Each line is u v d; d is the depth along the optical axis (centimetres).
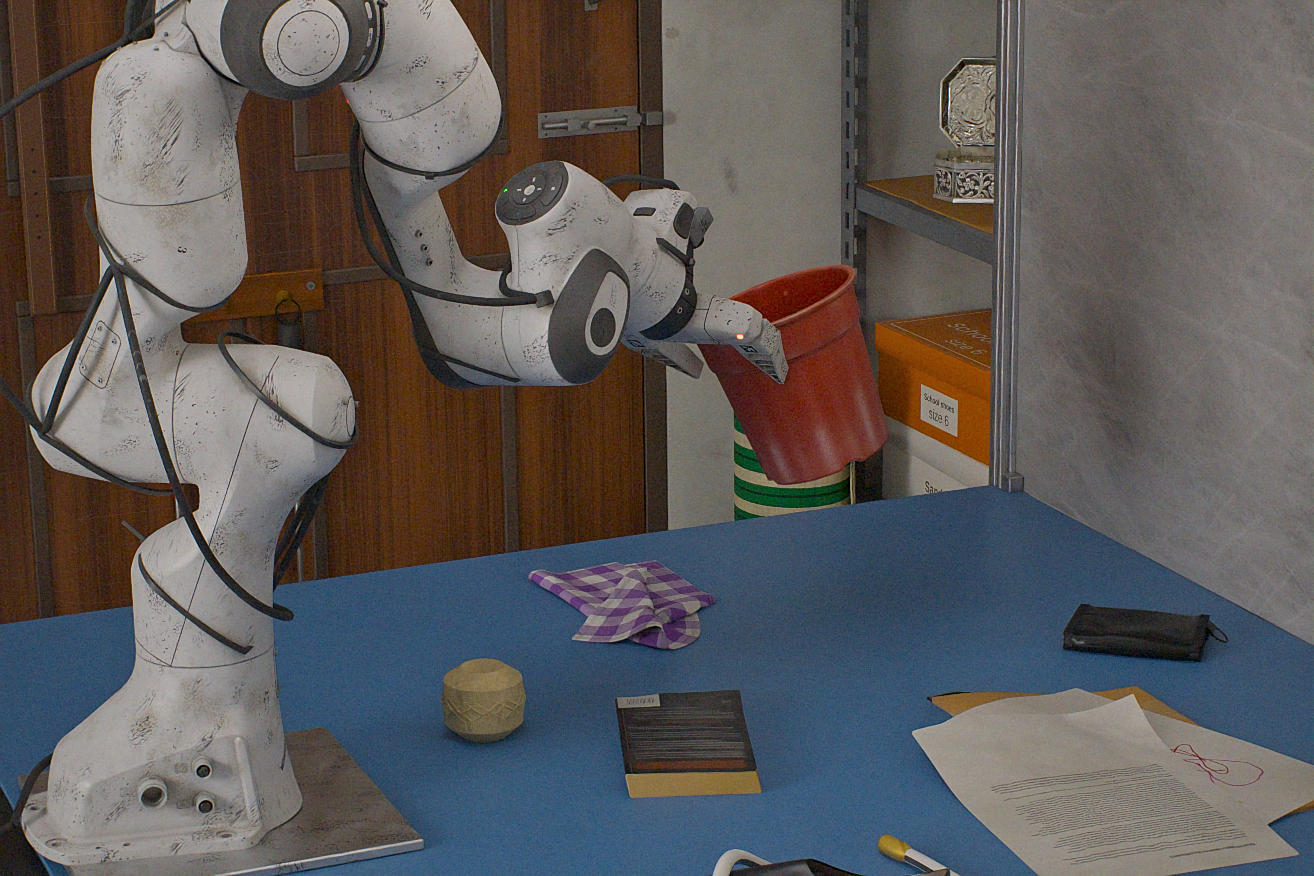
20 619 351.5
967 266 388.4
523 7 356.3
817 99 374.1
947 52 379.5
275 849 237.5
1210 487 295.6
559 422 371.7
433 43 229.6
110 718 239.4
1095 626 282.3
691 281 263.9
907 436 373.8
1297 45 273.2
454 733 263.6
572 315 244.8
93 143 225.1
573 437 372.9
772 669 278.0
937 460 366.9
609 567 306.5
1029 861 235.7
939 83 380.2
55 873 236.0
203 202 224.8
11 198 338.7
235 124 227.7
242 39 217.4
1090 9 305.7
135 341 225.2
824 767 255.0
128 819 237.4
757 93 370.8
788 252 377.9
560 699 271.2
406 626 290.7
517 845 240.1
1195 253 293.0
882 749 258.7
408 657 282.3
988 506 325.6
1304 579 282.4
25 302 341.8
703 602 294.7
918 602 295.6
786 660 280.2
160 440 226.0
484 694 258.7
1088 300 313.0
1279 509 284.8
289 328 350.2
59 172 340.0
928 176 379.1
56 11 335.4
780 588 300.2
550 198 245.5
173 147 222.3
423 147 233.2
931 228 355.6
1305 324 277.3
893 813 245.3
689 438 379.2
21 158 335.7
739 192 373.2
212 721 237.8
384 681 276.2
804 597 297.4
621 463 376.4
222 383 231.5
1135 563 306.3
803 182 376.3
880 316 385.3
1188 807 244.6
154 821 238.0
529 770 255.2
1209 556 297.3
